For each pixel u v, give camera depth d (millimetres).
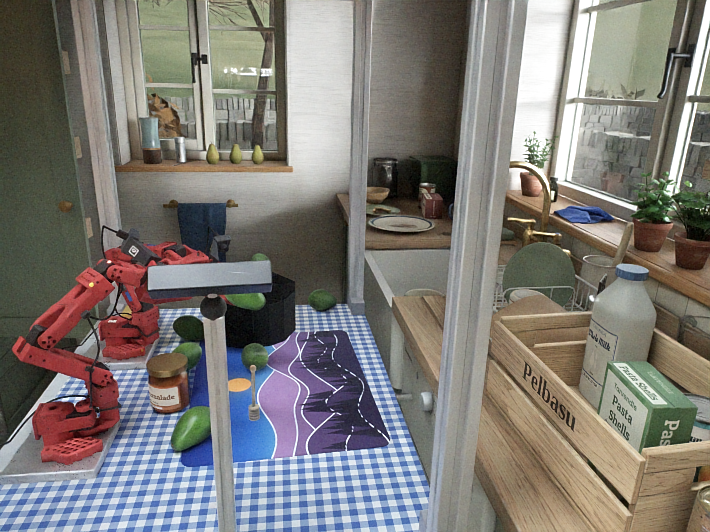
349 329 1377
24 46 1511
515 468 812
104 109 1275
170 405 996
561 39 2068
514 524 712
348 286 1505
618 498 692
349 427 982
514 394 891
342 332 1356
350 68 2612
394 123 2728
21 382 2193
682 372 873
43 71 1525
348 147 2734
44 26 1488
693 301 1198
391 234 2059
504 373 934
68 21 2384
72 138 1593
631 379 680
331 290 2974
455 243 570
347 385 1119
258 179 2723
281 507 796
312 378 1142
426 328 1272
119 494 813
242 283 553
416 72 2663
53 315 825
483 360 592
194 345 1157
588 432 695
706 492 622
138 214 2694
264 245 2838
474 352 589
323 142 2708
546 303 1151
